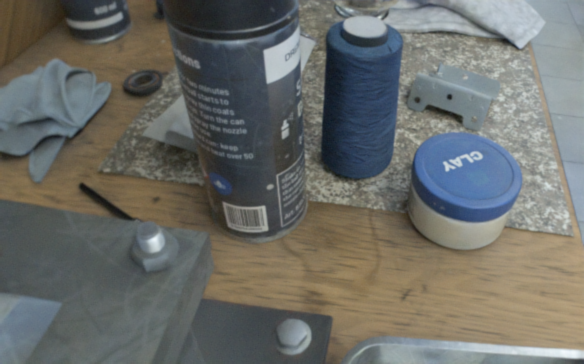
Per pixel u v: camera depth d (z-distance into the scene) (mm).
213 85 230
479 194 309
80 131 378
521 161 407
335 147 346
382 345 236
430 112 445
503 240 344
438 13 562
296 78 255
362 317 289
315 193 355
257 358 254
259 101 241
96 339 137
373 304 296
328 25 544
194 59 222
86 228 166
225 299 288
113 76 436
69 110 360
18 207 168
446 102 434
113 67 446
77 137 373
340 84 312
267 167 274
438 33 558
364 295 300
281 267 308
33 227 163
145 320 144
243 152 261
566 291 318
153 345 139
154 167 357
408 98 457
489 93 470
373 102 318
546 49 2446
